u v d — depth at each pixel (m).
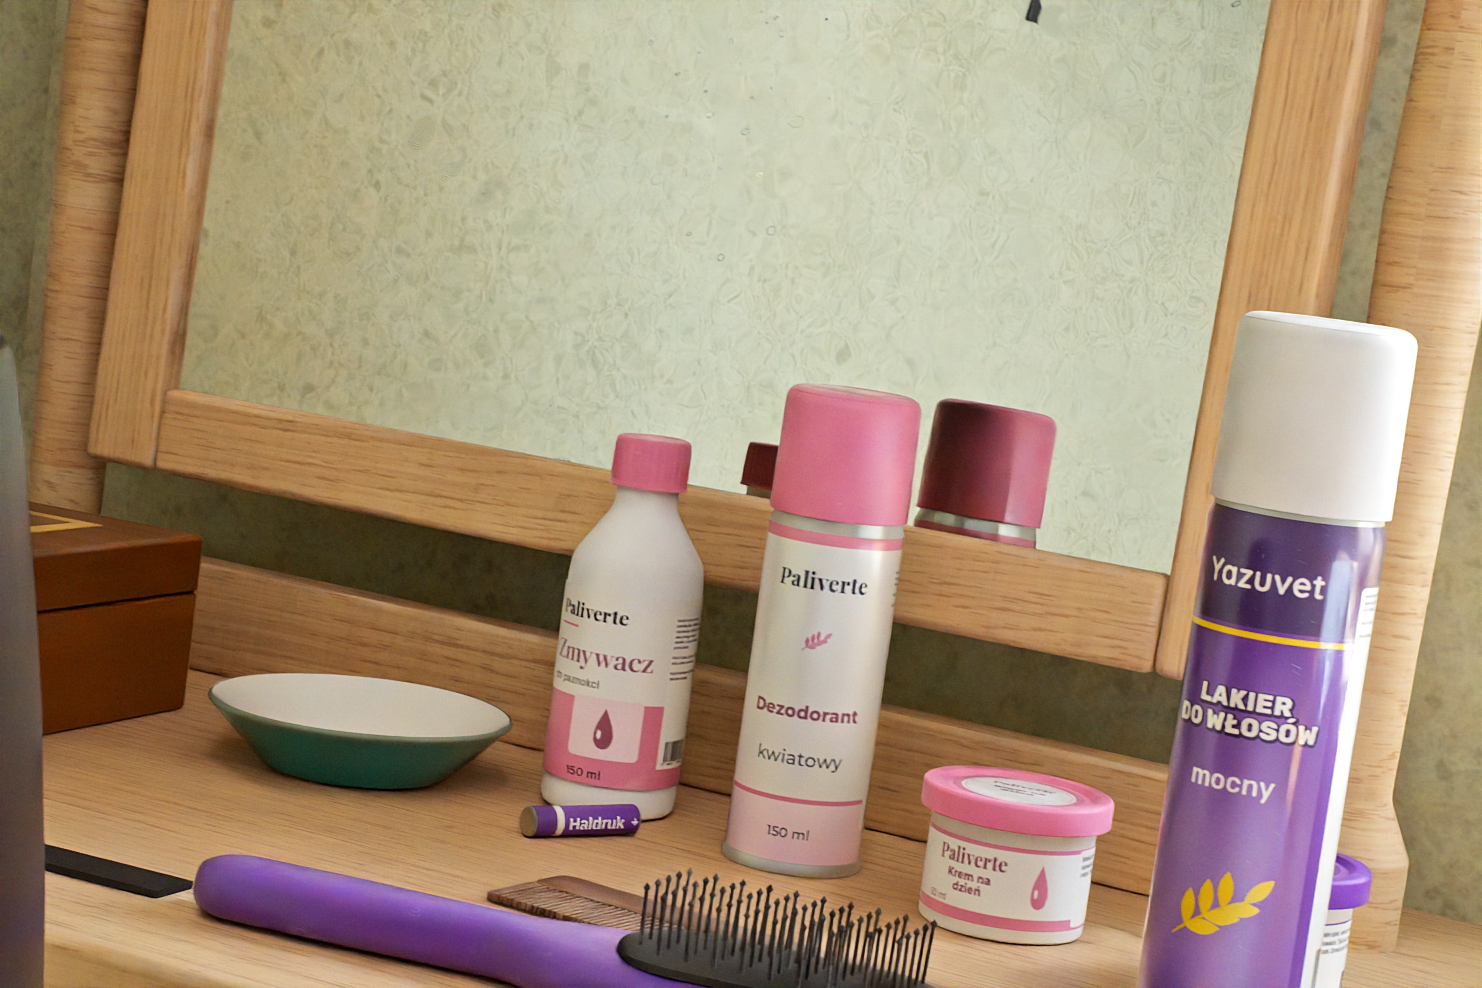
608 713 1.069
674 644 1.072
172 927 0.870
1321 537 0.817
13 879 0.525
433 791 1.088
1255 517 0.822
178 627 1.161
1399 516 1.016
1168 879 0.842
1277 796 0.826
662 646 1.069
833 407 1.012
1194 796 0.835
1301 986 0.839
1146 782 1.067
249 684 1.124
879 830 1.116
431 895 0.872
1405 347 0.819
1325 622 0.821
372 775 1.066
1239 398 0.827
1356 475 0.817
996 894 0.974
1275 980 0.834
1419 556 1.021
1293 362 0.814
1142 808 1.068
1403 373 0.821
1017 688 1.199
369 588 1.337
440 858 0.991
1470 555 1.115
